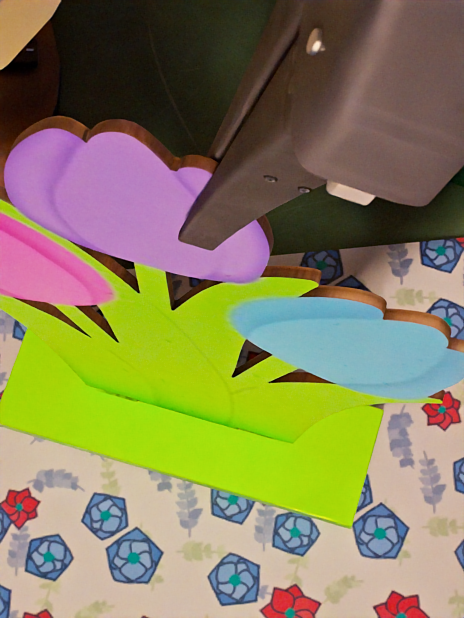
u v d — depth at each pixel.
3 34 0.531
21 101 0.688
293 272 0.478
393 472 0.647
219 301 0.515
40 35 0.703
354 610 0.628
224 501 0.643
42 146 0.442
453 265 0.678
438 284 0.675
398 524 0.640
